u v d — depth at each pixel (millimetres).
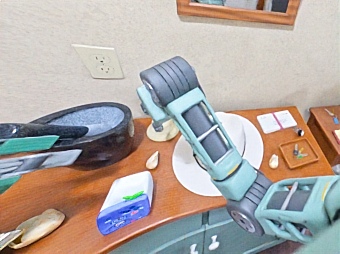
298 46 860
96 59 645
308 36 844
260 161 755
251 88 924
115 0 574
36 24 586
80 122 623
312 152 835
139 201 512
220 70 812
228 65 809
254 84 914
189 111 358
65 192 600
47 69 648
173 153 708
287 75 944
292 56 883
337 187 266
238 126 709
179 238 697
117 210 499
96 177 623
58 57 632
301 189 378
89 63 649
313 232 290
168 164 678
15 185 618
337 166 1477
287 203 341
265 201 384
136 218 551
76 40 613
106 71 673
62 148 535
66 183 614
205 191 632
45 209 580
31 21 582
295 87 1013
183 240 706
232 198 405
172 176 650
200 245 789
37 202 590
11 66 634
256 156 768
